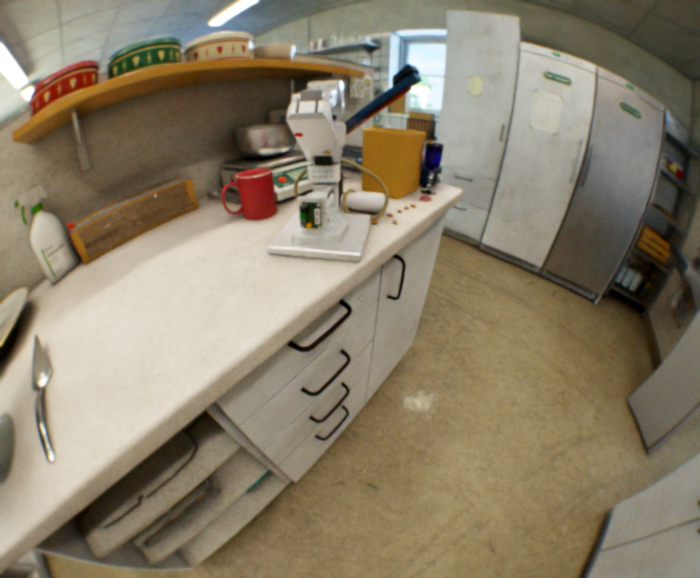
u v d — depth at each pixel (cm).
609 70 84.2
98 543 17.3
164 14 117.4
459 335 142.7
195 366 24.1
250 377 34.4
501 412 103.4
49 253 32.4
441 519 70.1
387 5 171.9
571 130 115.7
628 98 66.8
